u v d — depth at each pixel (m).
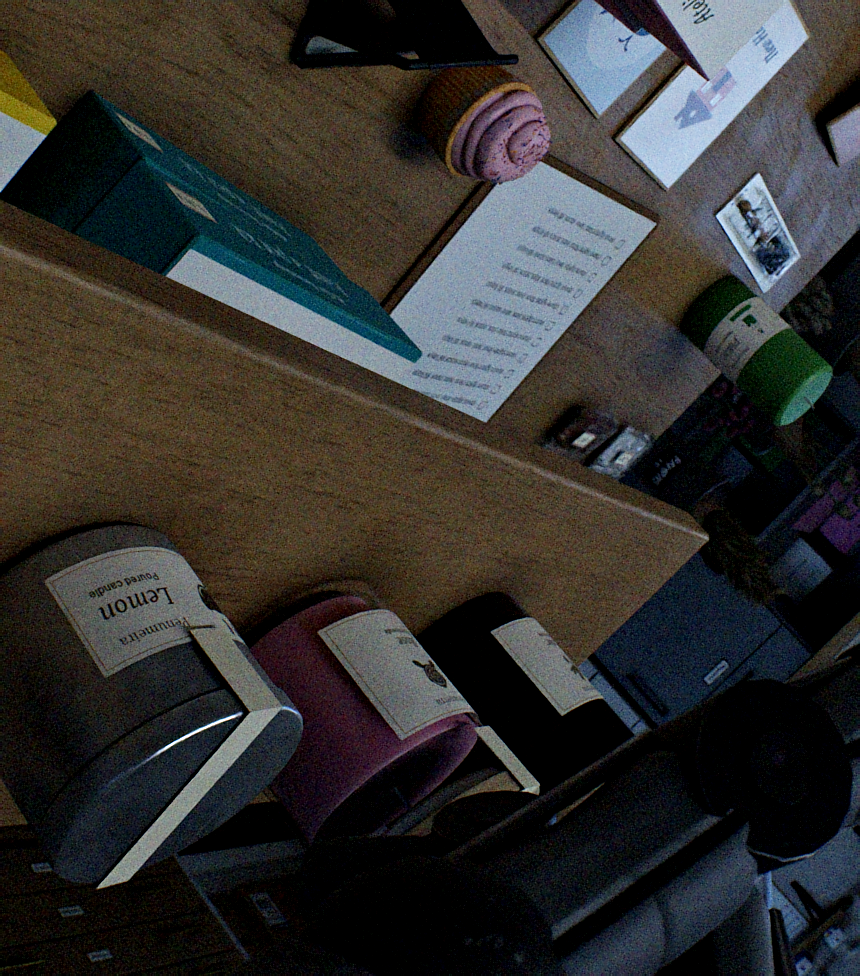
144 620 0.313
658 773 0.111
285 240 0.654
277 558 0.411
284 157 0.676
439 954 0.091
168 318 0.297
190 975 2.889
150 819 0.314
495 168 0.707
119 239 0.527
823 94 1.031
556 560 0.583
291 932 3.714
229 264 0.536
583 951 0.096
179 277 0.521
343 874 0.143
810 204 1.168
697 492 2.459
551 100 0.795
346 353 0.640
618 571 0.657
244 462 0.359
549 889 0.100
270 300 0.571
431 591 0.513
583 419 1.122
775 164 1.062
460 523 0.484
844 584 4.122
